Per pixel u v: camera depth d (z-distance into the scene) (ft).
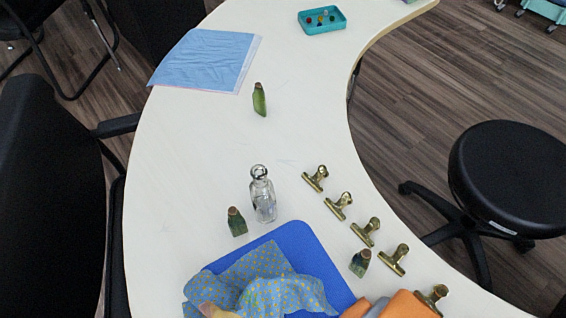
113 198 3.097
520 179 2.883
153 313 1.631
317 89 2.532
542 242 4.280
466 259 4.169
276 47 2.835
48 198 1.993
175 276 1.735
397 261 1.723
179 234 1.869
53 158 2.147
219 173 2.103
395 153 5.137
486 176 2.911
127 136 5.400
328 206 1.944
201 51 2.801
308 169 2.112
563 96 5.814
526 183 2.859
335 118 2.359
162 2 5.299
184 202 1.986
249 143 2.239
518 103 5.725
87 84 6.070
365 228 1.826
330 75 2.622
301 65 2.695
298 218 1.918
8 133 1.875
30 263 1.714
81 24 7.277
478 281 3.698
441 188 4.768
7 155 1.796
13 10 4.479
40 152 2.042
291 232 1.855
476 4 7.545
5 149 1.807
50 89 2.330
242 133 2.290
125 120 2.803
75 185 2.294
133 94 5.965
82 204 2.309
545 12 6.744
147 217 1.932
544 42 6.714
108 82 6.161
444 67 6.287
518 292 3.927
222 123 2.345
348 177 2.074
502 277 4.033
